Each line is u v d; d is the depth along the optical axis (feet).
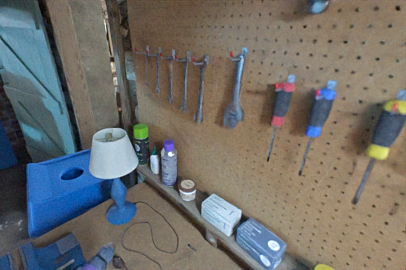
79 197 4.327
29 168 4.838
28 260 2.419
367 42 1.349
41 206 4.027
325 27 1.468
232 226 2.360
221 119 2.319
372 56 1.350
